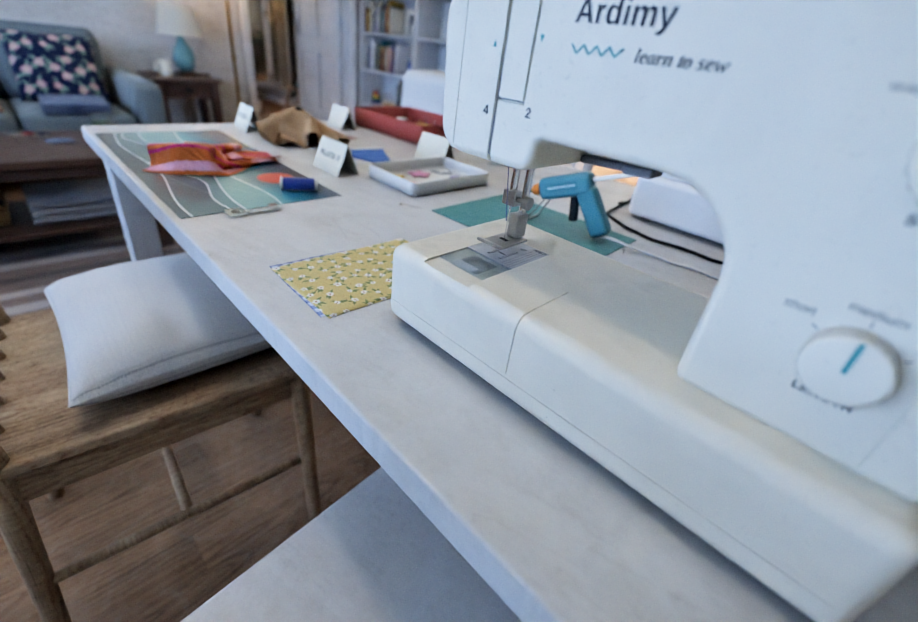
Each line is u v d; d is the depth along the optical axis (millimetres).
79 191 1901
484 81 286
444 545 515
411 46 4067
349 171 836
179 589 841
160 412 638
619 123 231
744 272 209
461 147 317
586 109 242
